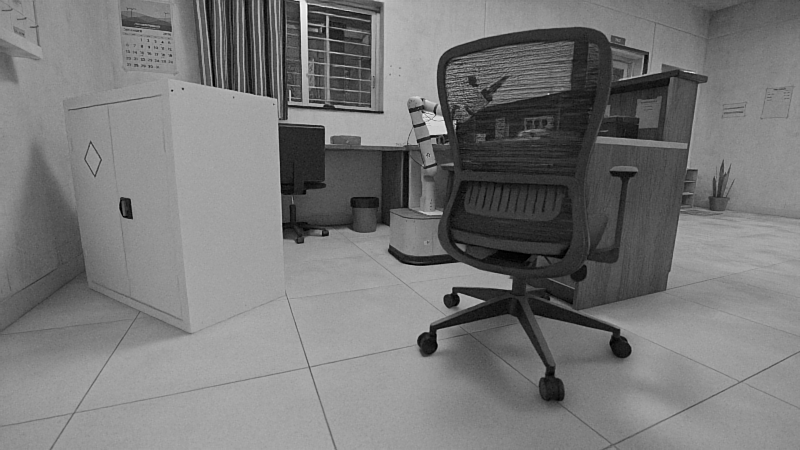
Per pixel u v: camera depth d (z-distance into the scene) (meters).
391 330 1.372
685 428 0.868
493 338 1.322
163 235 1.296
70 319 1.388
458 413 0.922
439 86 1.086
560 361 1.172
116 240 1.495
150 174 1.279
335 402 0.956
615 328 1.194
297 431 0.849
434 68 3.683
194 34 2.802
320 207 3.423
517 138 1.035
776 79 4.728
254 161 1.471
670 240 1.781
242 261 1.470
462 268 2.182
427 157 2.298
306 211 3.376
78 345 1.199
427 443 0.821
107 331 1.303
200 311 1.328
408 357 1.185
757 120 4.954
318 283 1.873
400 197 3.212
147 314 1.456
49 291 1.611
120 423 0.852
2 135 1.354
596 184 1.488
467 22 3.743
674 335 1.355
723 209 5.187
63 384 0.988
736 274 2.135
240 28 2.776
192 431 0.837
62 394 0.946
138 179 1.327
